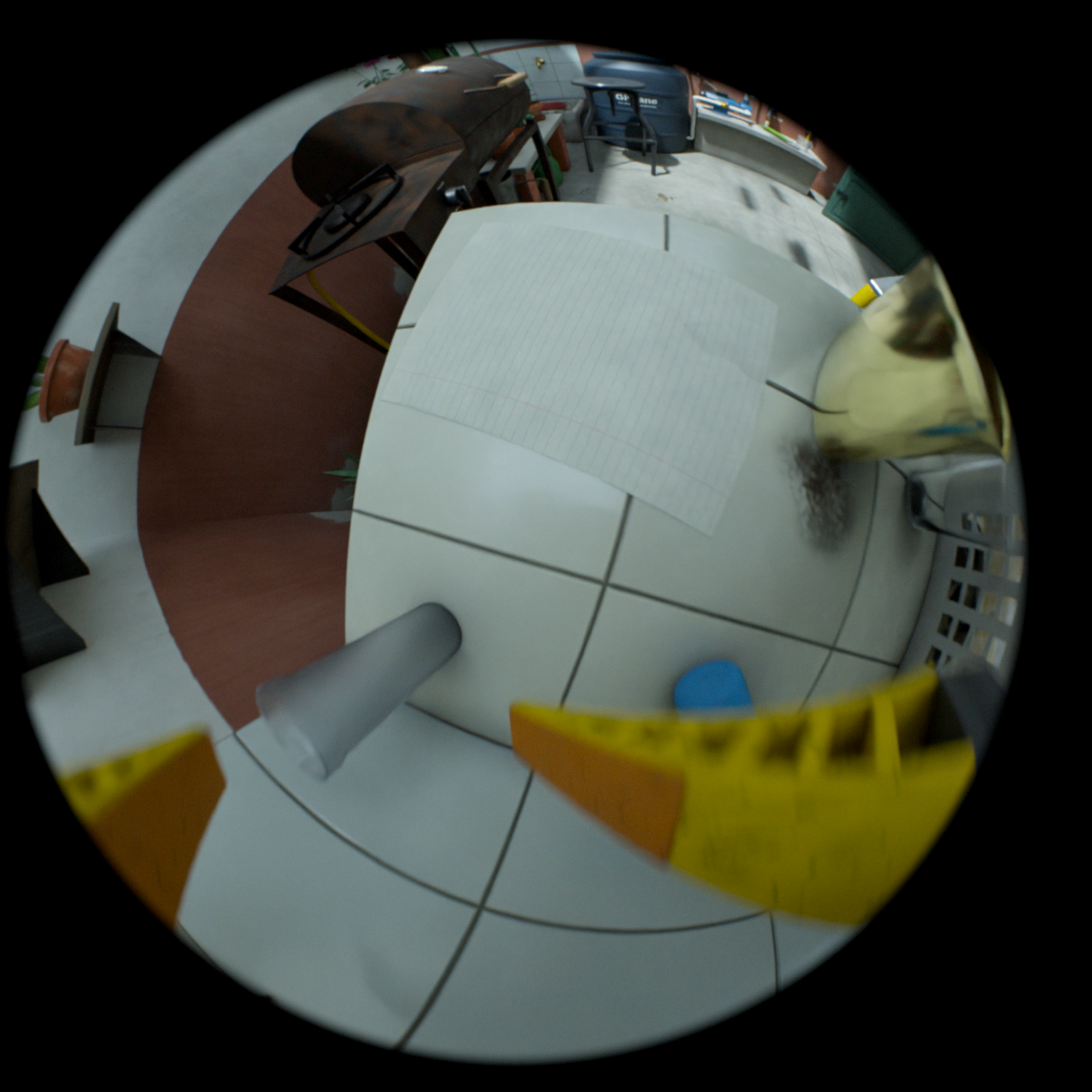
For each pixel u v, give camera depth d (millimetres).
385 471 225
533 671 215
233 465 572
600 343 166
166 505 384
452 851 122
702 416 156
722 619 173
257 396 566
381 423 220
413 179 178
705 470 162
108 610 114
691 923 55
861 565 128
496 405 192
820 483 134
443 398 202
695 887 86
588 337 167
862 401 71
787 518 148
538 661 212
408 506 223
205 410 421
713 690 141
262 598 339
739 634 168
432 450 211
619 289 153
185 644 181
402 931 55
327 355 741
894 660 110
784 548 151
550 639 207
